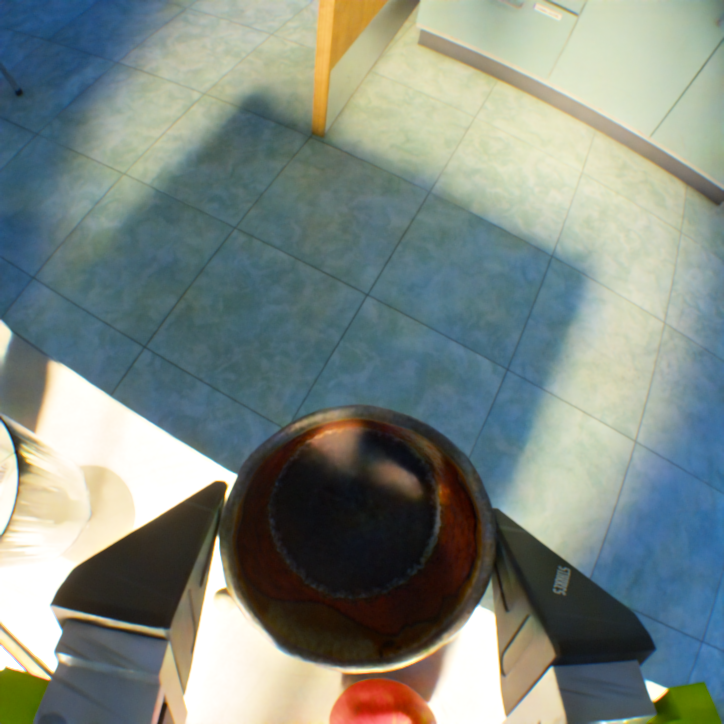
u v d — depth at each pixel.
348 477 0.175
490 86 1.621
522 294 1.312
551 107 1.618
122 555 0.106
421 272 1.306
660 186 1.539
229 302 1.226
